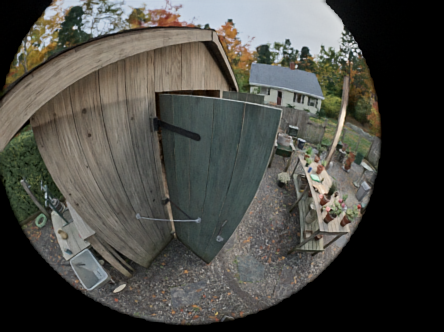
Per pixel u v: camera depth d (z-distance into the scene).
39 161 1.192
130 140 0.623
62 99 0.287
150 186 0.831
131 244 0.701
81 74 0.247
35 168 1.104
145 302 0.439
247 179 0.422
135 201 0.717
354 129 6.994
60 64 0.179
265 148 0.348
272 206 1.805
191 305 0.461
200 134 0.539
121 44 0.321
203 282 0.774
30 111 0.137
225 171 0.491
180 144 0.663
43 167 1.265
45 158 0.244
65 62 0.190
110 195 0.546
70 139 0.345
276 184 2.350
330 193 0.753
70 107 0.324
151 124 0.717
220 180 0.524
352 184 1.372
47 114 0.238
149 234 0.902
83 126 0.390
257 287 0.558
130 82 0.540
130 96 0.564
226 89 1.961
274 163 3.134
